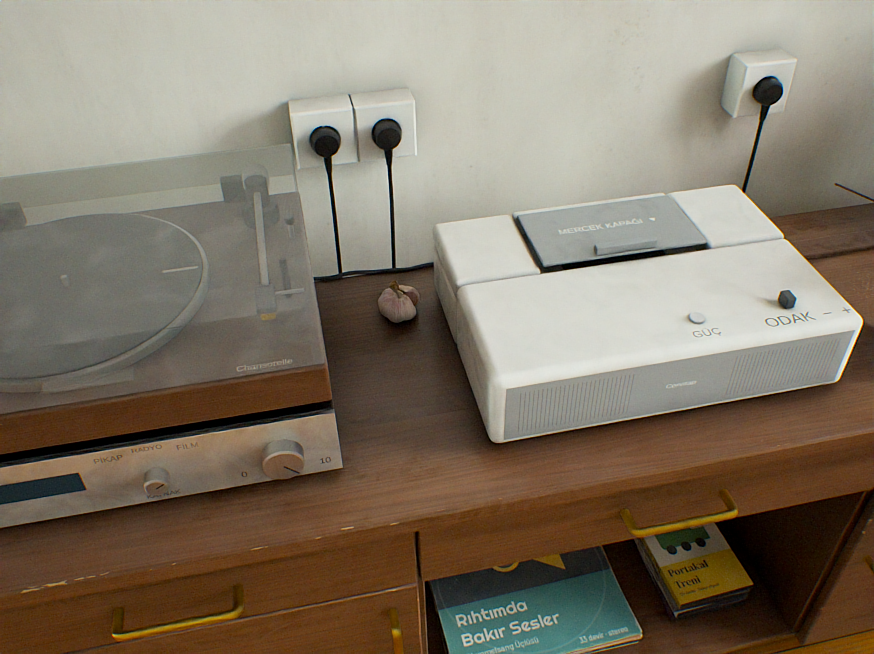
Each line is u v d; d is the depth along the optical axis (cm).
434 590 138.6
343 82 107.2
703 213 107.5
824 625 130.0
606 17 109.3
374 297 113.4
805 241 120.8
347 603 95.9
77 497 82.6
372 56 105.8
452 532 91.3
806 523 124.5
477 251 101.6
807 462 98.1
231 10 98.4
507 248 102.0
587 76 114.3
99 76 99.9
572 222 105.3
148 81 101.6
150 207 112.7
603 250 99.1
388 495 87.1
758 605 137.5
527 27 107.9
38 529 84.4
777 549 134.2
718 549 139.6
